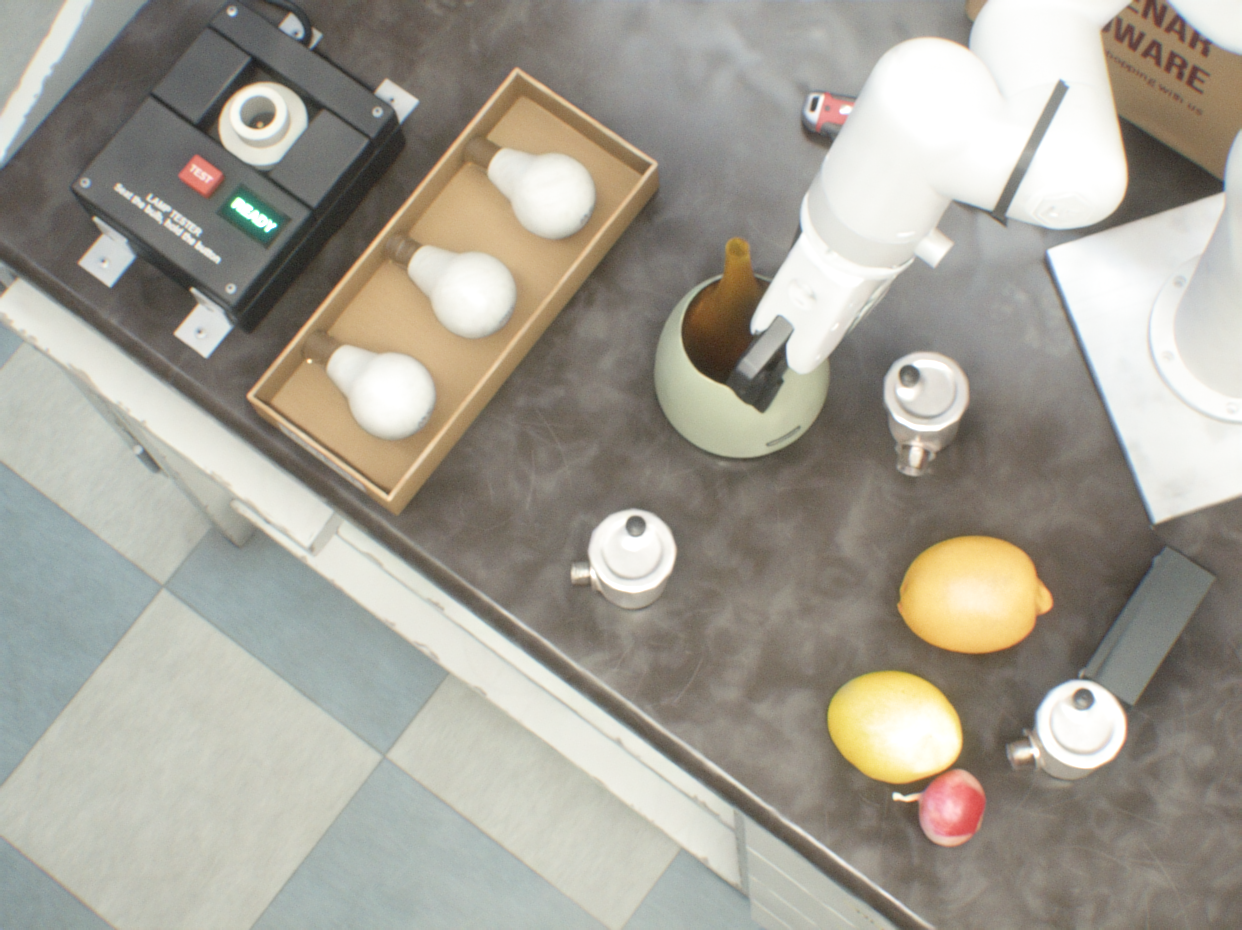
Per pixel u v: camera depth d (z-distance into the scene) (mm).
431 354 1684
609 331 1685
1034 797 1578
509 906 2432
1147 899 1556
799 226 1473
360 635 2519
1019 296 1676
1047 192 1331
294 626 2526
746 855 2015
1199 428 1632
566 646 1624
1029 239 1687
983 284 1680
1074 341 1664
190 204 1663
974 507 1635
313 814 2469
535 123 1729
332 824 2465
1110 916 1554
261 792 2478
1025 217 1359
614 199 1709
